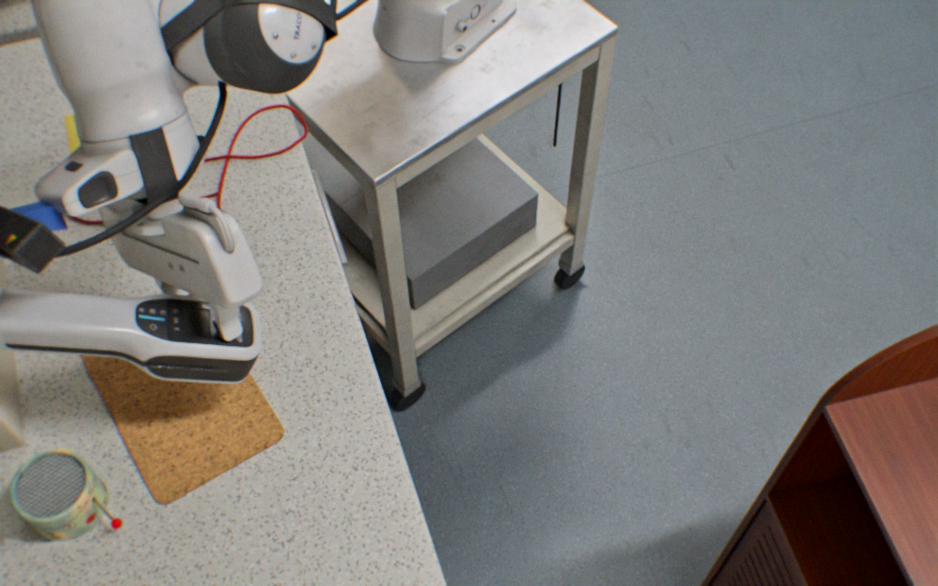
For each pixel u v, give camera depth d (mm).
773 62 2492
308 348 1024
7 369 979
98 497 913
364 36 1512
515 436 1953
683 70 2475
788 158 2330
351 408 989
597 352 2053
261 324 1039
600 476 1911
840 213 2247
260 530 923
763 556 1455
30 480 899
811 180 2296
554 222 1954
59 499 889
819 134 2369
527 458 1929
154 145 794
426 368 2030
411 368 1855
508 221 1856
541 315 2099
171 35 797
